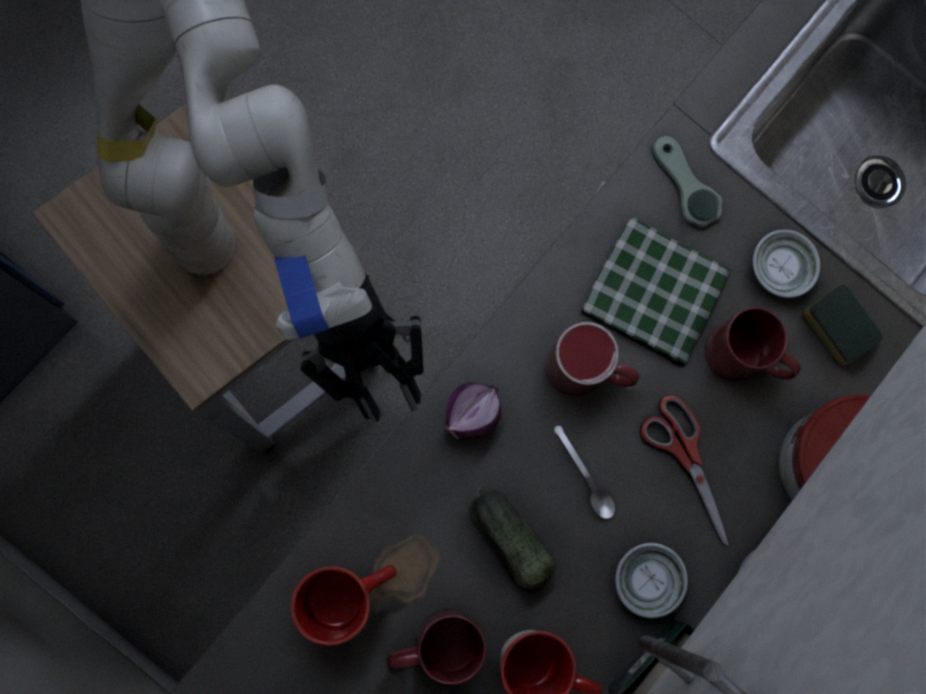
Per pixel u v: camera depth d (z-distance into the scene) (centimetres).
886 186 166.0
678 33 244.9
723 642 75.6
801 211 145.5
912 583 56.4
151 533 216.1
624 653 134.7
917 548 58.9
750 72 147.6
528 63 239.6
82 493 215.5
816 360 143.1
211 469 219.3
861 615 59.0
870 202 165.5
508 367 137.9
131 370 220.0
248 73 231.6
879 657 53.6
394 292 228.9
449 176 233.8
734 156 145.4
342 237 98.2
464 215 233.0
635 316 140.0
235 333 147.4
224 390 149.3
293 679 129.5
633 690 129.5
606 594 135.4
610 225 142.2
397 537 133.3
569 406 138.2
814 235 145.1
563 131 238.4
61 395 217.6
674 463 138.8
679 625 130.5
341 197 230.3
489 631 133.1
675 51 244.2
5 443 215.1
